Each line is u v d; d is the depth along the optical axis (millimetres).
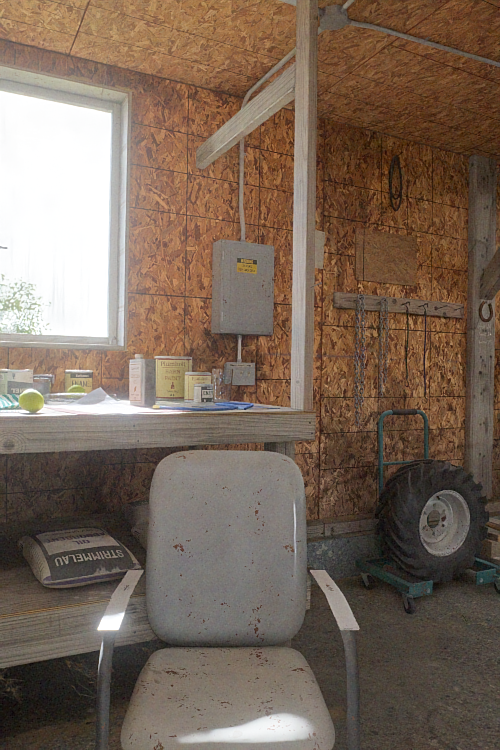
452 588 3075
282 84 2143
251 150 3057
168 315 2863
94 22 2370
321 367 3273
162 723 1130
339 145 3309
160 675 1352
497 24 2331
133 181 2774
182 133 2882
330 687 2080
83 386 2383
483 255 3760
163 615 1556
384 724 1856
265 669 1395
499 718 1889
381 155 3447
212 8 2271
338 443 3333
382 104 3076
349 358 3360
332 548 3182
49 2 2238
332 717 1893
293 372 2055
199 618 1564
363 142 3386
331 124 3283
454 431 3745
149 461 2830
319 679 2135
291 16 2316
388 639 2469
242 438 1883
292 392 2059
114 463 2753
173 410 1865
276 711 1185
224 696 1263
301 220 2017
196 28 2409
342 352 3337
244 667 1412
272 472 1657
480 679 2139
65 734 1774
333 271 3301
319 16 2259
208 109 2943
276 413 1936
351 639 1183
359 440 3400
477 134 3430
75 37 2485
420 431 3613
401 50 2549
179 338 2891
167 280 2859
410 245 3541
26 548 1926
